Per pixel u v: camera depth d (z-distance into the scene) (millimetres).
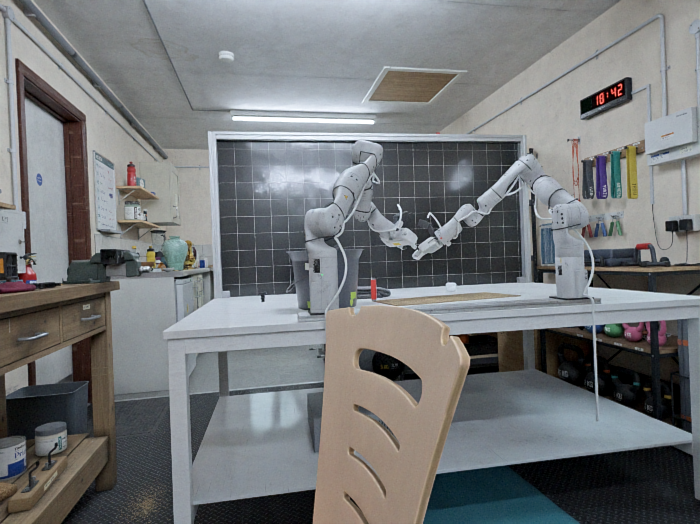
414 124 5198
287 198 2536
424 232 2676
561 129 3347
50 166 2909
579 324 1537
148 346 3400
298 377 3637
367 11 2780
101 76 3586
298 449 1703
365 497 568
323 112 4651
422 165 2676
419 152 2673
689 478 1845
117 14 2717
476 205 2734
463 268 2718
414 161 2667
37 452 1739
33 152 2696
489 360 3536
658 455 2055
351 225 2599
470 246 2726
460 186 2717
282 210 2531
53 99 2746
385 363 3003
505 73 3824
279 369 3929
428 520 1601
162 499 1829
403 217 2021
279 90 4008
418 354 524
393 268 2642
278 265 2525
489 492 1775
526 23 3003
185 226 5926
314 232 1406
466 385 2447
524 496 1736
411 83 3944
